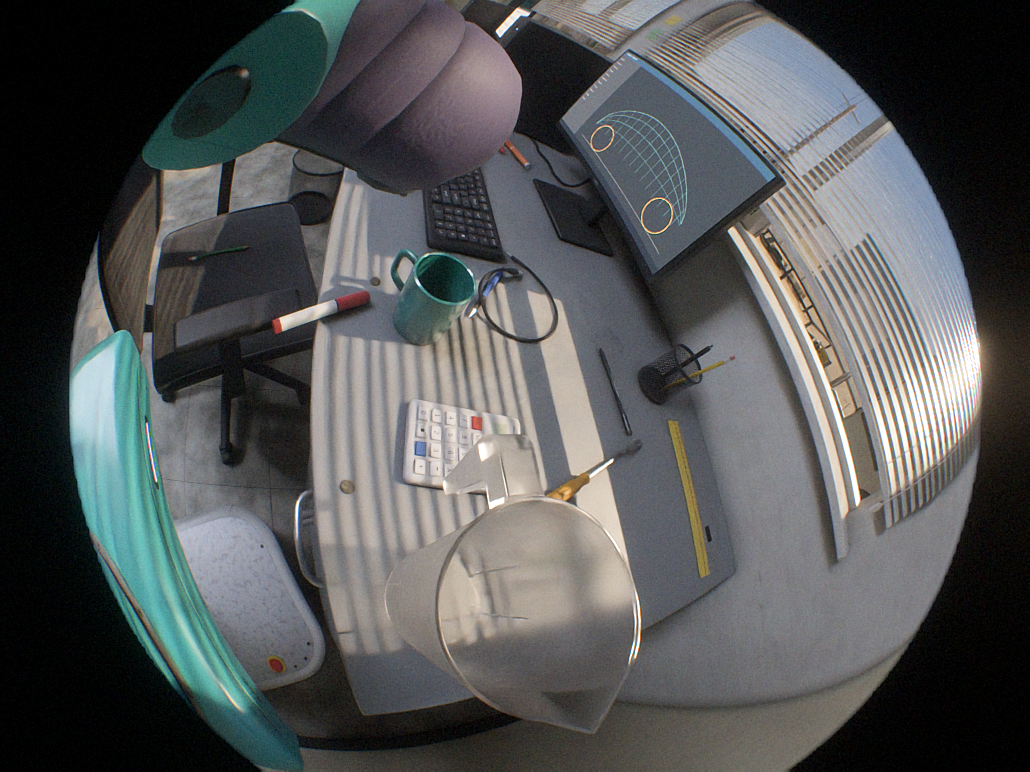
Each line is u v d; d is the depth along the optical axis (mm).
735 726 462
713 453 778
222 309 414
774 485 646
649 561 558
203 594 493
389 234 549
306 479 897
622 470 607
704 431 802
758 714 461
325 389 404
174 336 353
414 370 480
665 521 614
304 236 1281
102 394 92
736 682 597
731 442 742
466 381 517
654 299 933
